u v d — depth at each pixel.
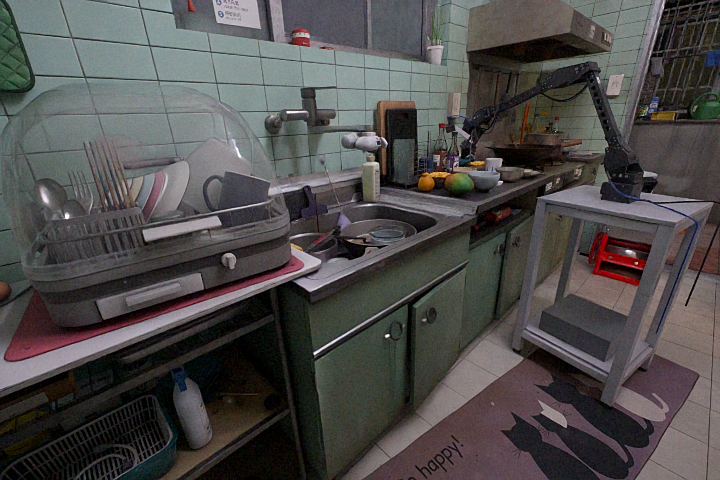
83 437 0.766
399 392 1.079
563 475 1.013
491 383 1.370
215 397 0.932
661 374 1.380
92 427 0.779
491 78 1.978
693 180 3.193
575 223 1.488
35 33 0.672
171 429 0.747
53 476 0.730
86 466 0.752
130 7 0.764
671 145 3.237
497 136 2.225
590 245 2.548
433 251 1.001
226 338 0.701
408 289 0.956
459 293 1.202
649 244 1.995
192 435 0.764
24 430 0.498
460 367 1.469
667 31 4.749
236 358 1.085
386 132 1.396
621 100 2.169
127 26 0.768
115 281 0.516
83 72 0.737
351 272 0.735
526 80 2.321
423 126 1.638
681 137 3.170
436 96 1.650
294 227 1.133
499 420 1.203
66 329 0.526
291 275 0.691
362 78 1.292
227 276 0.628
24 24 0.659
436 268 1.041
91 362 0.890
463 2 1.611
